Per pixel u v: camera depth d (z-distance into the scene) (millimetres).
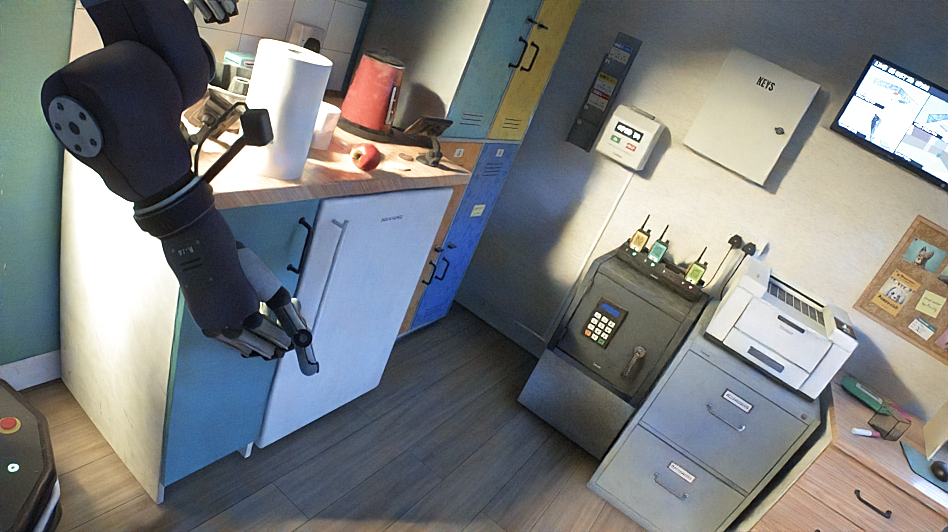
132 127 346
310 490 1514
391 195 1376
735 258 2104
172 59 381
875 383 1936
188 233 412
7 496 898
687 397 1725
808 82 1776
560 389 2171
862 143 1753
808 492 1518
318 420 1759
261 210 1038
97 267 1167
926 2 1607
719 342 1717
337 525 1451
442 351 2389
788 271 2026
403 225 1495
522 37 1734
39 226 1209
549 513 1797
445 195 1595
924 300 1788
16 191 1120
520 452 2013
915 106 1625
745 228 2074
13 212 1137
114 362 1222
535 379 2220
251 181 984
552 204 2468
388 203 1377
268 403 1438
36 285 1277
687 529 1814
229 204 931
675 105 2112
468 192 2041
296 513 1431
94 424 1387
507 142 2074
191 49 393
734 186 2065
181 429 1181
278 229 1106
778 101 1839
